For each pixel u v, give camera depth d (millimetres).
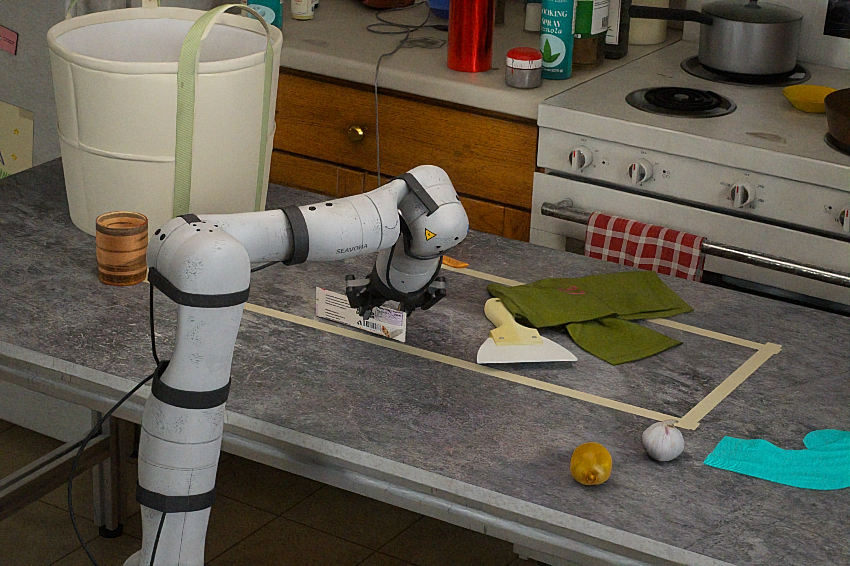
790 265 2794
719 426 2244
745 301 2636
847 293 2821
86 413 3643
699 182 2916
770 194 2856
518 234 3191
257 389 2290
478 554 3435
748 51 3184
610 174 3000
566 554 2050
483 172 3192
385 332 2453
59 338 2414
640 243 2915
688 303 2620
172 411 2006
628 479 2102
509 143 3146
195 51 2616
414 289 2298
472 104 3122
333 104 3326
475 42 3171
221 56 2951
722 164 2878
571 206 3040
